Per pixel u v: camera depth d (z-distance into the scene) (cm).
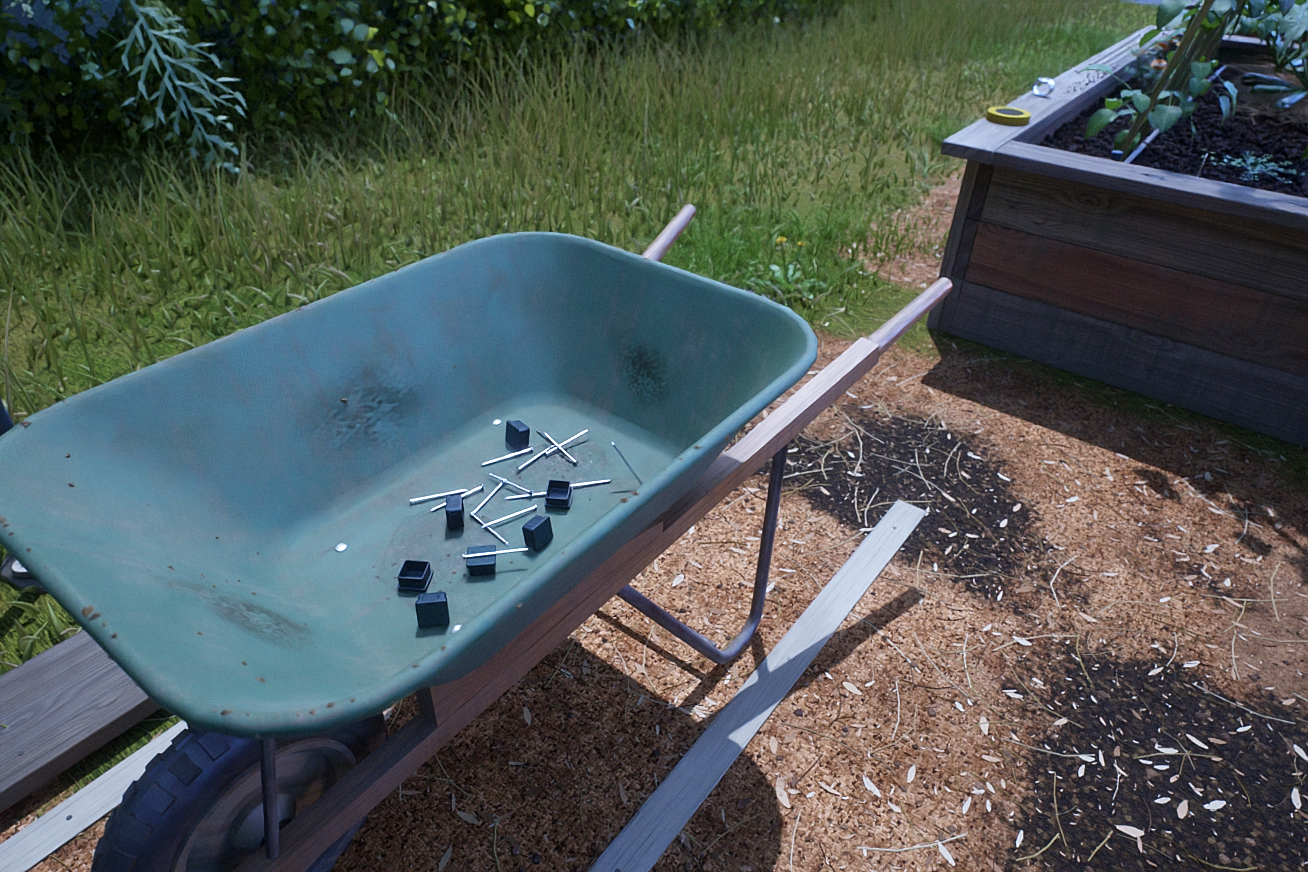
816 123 454.5
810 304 271.4
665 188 347.3
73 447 98.8
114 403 103.0
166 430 107.2
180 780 91.8
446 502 120.3
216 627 84.3
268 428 116.6
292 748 102.3
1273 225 198.2
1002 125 241.4
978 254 244.3
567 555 80.7
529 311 147.5
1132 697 149.1
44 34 339.7
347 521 122.4
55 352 233.3
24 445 94.4
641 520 110.6
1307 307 201.4
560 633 119.2
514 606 75.8
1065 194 222.8
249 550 112.2
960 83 539.4
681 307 135.0
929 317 262.6
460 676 95.1
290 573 113.5
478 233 311.8
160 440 106.7
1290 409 213.3
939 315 260.3
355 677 92.1
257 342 115.7
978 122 243.4
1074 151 254.5
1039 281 237.1
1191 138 267.8
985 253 242.9
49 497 92.3
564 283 146.8
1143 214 213.8
